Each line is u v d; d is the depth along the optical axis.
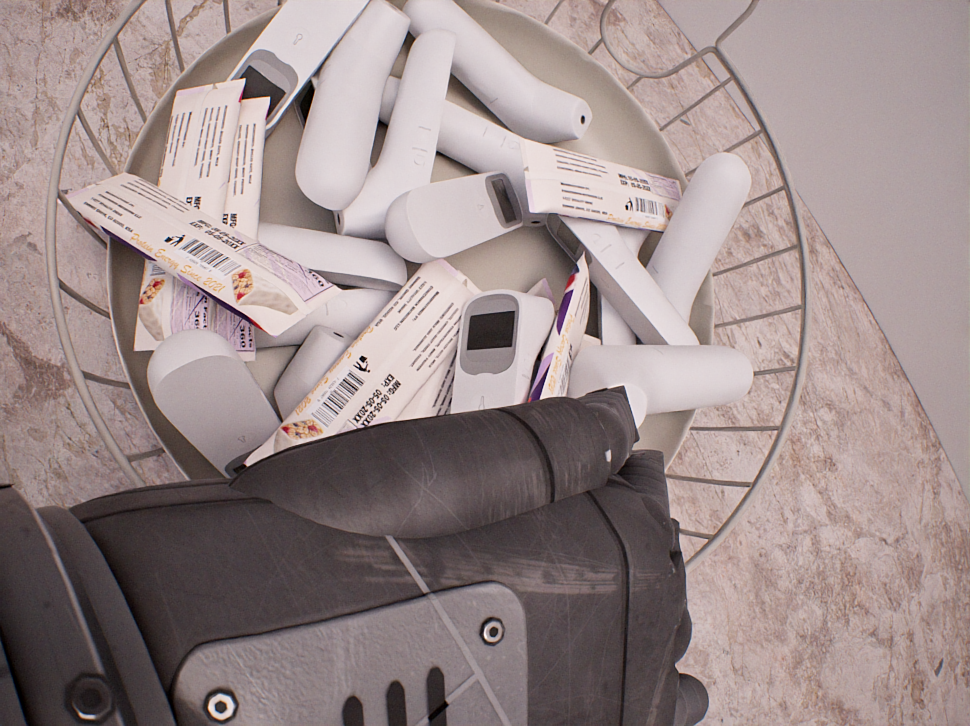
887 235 0.495
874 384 0.549
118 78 0.353
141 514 0.062
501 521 0.079
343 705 0.058
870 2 0.378
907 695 0.524
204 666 0.053
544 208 0.333
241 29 0.337
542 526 0.080
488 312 0.315
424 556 0.072
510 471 0.080
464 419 0.085
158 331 0.285
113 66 0.352
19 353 0.316
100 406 0.329
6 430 0.308
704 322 0.429
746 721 0.450
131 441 0.333
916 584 0.543
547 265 0.435
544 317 0.322
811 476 0.503
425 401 0.336
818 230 0.547
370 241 0.326
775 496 0.486
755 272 0.509
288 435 0.279
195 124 0.302
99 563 0.052
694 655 0.440
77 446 0.322
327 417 0.287
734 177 0.344
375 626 0.063
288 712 0.055
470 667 0.067
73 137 0.339
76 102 0.224
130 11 0.236
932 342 0.521
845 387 0.532
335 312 0.343
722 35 0.345
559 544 0.079
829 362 0.528
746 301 0.501
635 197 0.377
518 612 0.072
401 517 0.073
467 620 0.069
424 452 0.077
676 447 0.399
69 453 0.319
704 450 0.466
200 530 0.062
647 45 0.505
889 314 0.544
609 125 0.450
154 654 0.053
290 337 0.341
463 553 0.074
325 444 0.077
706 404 0.353
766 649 0.465
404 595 0.067
